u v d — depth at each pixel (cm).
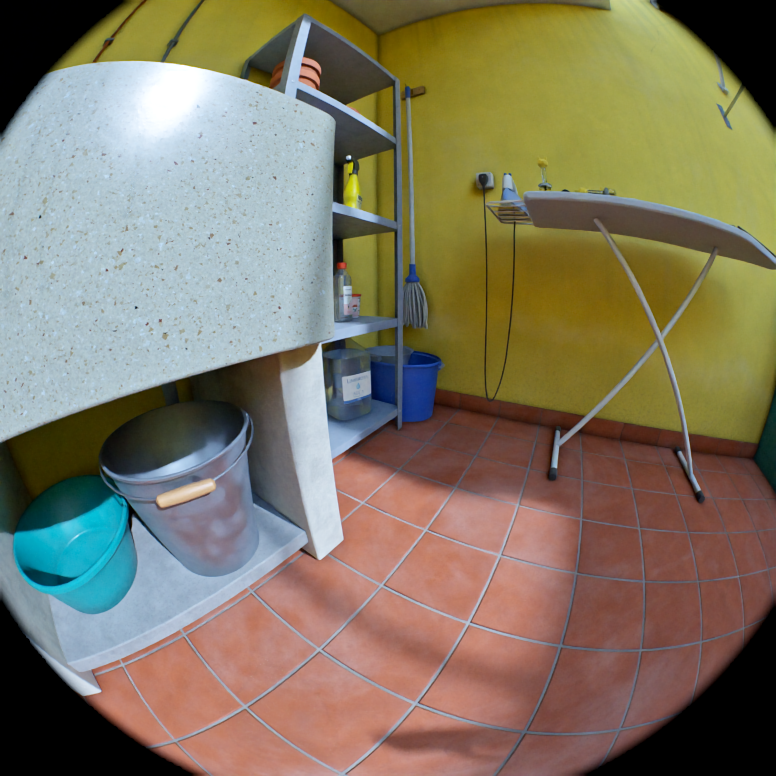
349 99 88.2
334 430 95.9
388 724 16.8
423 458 96.1
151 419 43.5
